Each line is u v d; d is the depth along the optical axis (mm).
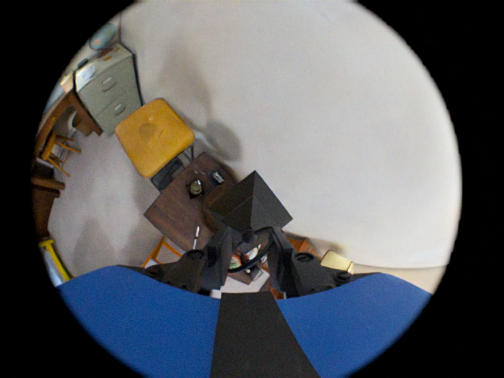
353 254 605
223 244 63
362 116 169
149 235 823
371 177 249
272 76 234
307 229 771
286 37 123
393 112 96
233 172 801
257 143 477
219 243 62
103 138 610
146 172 396
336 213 471
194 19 104
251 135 462
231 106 396
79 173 429
